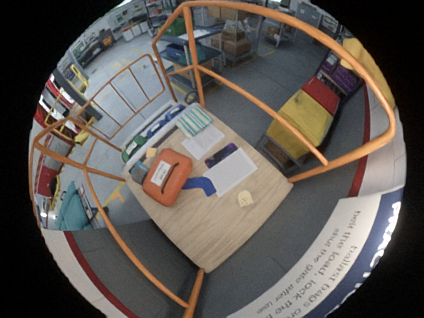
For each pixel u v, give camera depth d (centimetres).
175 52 123.0
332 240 25.5
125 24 279.9
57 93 127.1
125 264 49.5
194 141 107.2
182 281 73.0
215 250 84.9
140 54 239.0
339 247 20.9
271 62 208.0
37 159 79.2
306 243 37.2
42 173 105.0
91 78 239.9
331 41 14.5
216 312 32.5
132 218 138.8
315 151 54.6
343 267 14.2
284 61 211.4
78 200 71.7
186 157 95.1
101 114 184.8
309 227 43.3
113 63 245.0
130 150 114.5
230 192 96.0
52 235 16.1
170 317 33.1
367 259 8.3
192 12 182.7
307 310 10.7
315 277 19.6
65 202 68.6
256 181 97.6
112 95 198.2
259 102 61.9
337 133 78.9
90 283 18.9
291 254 39.1
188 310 33.9
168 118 126.6
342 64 25.8
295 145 99.5
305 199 64.5
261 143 149.5
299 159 112.5
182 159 91.6
